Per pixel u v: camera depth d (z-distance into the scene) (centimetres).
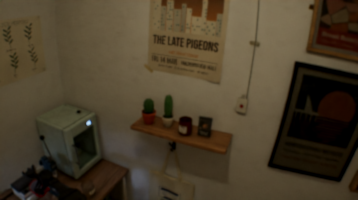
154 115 122.3
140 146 149.5
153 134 117.3
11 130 125.5
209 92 116.1
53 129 131.1
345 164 96.2
